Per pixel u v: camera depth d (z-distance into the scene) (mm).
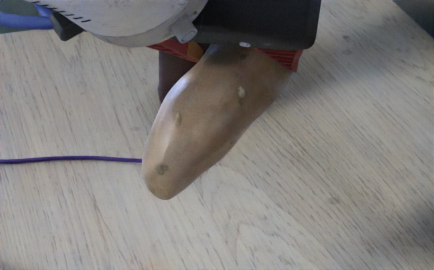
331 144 944
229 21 568
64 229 845
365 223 844
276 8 572
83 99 1020
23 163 927
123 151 941
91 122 984
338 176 901
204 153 705
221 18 568
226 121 705
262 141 951
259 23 569
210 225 846
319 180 897
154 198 879
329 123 975
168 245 825
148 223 850
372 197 874
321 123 975
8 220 857
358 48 1099
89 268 803
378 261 804
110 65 1078
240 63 714
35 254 819
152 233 839
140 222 851
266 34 571
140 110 1001
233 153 935
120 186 895
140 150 942
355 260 805
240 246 822
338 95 1018
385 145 941
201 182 897
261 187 890
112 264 807
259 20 569
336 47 1102
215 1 570
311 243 824
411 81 1038
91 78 1056
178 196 881
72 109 1005
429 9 1167
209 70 716
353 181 895
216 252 817
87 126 978
